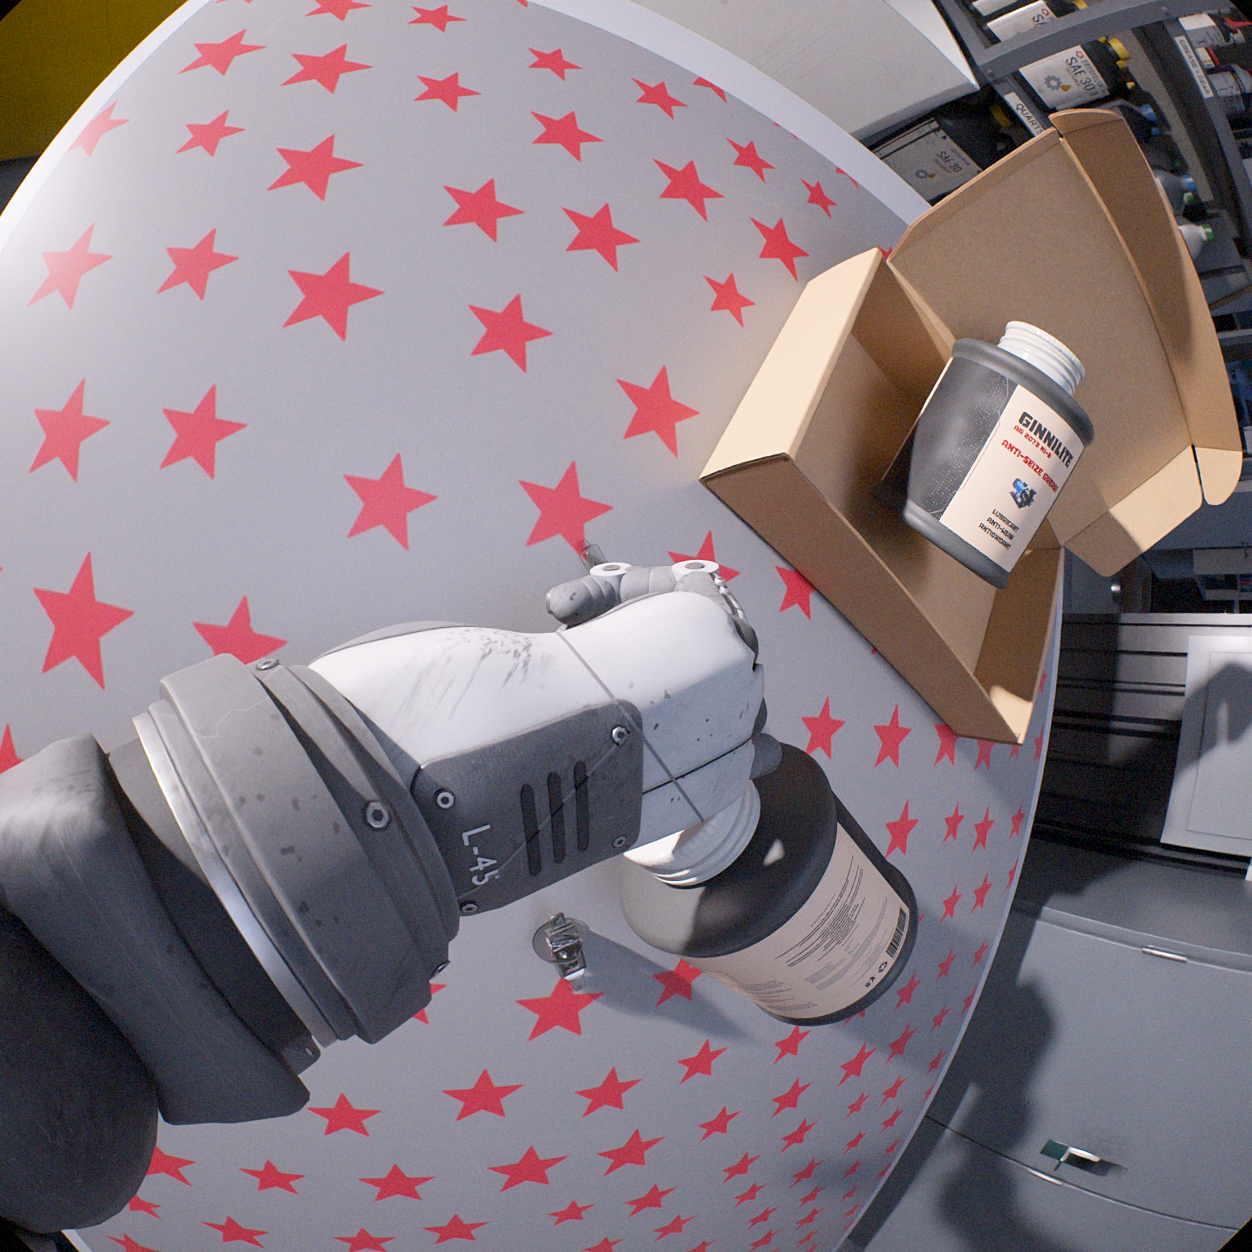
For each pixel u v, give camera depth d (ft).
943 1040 1.335
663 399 0.793
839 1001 0.617
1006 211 0.678
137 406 0.466
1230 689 1.892
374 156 0.573
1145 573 9.818
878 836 1.044
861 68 1.302
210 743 0.182
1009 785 1.352
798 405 0.695
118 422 0.455
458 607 0.663
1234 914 1.312
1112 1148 1.002
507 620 0.692
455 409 0.655
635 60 0.767
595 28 0.723
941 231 0.738
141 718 0.200
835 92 1.472
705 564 0.517
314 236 0.551
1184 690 2.389
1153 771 2.493
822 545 0.802
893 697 1.047
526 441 0.699
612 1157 0.765
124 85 0.334
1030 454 0.705
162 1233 0.309
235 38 0.413
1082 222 0.641
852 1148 1.163
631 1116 0.782
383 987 0.192
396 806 0.231
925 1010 1.235
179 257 0.465
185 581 0.510
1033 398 0.676
